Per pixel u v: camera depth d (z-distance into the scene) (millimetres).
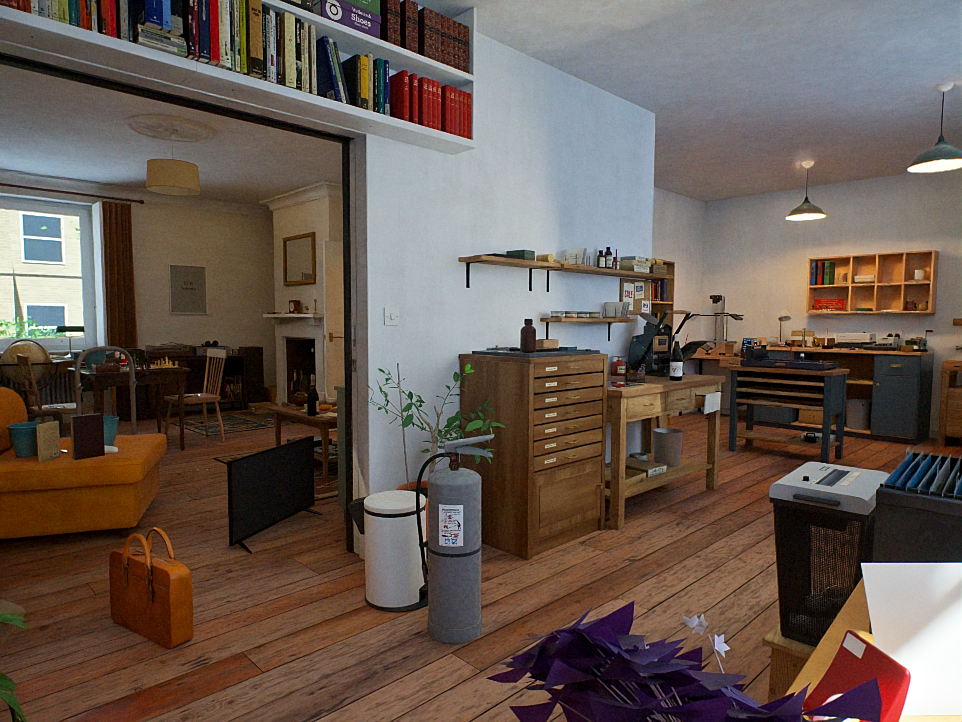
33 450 3262
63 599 2571
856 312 6513
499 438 3108
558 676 453
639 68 3735
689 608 2515
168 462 5036
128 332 7263
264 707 1861
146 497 3536
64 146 5484
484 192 3376
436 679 2010
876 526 1096
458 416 2696
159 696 1913
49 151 5651
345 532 3396
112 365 5054
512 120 3499
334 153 5675
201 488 4267
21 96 4254
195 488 4266
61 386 6825
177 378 5422
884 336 6528
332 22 2484
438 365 3214
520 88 3530
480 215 3365
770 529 3477
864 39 3339
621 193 4300
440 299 3198
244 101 2428
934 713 882
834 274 6824
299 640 2251
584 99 3950
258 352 8051
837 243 6809
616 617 473
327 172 6408
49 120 4766
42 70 2118
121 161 5998
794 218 6142
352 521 3087
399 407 3051
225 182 6898
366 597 2561
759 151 5544
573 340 4009
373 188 2875
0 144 5430
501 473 3109
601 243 4167
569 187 3892
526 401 2963
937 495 1049
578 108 3912
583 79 3910
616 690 482
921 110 4453
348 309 3010
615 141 4215
